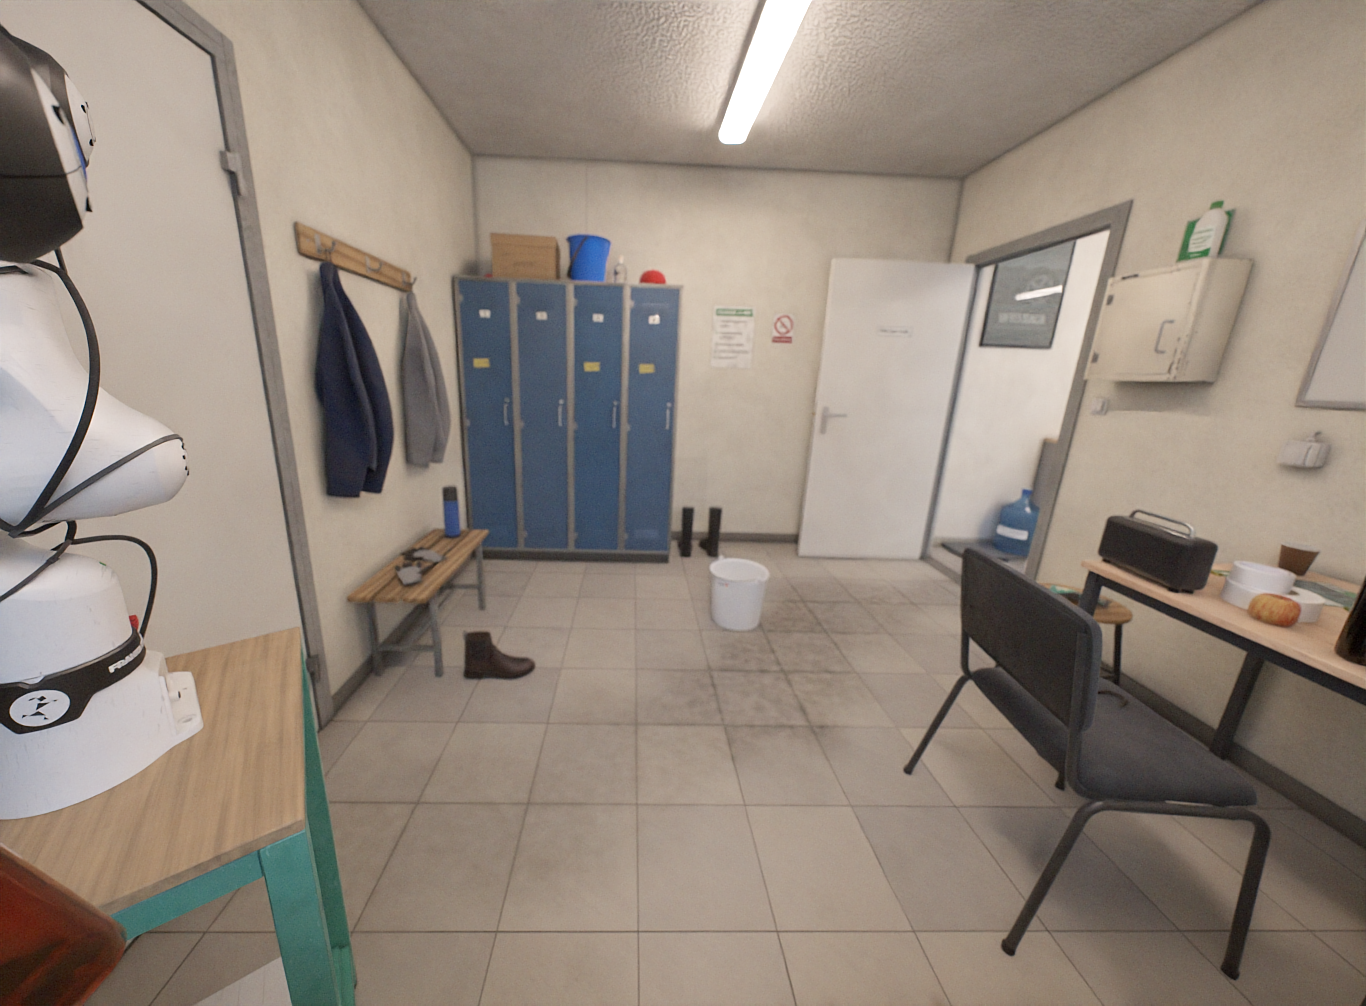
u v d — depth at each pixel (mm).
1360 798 1369
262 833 449
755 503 3630
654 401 2927
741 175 3076
